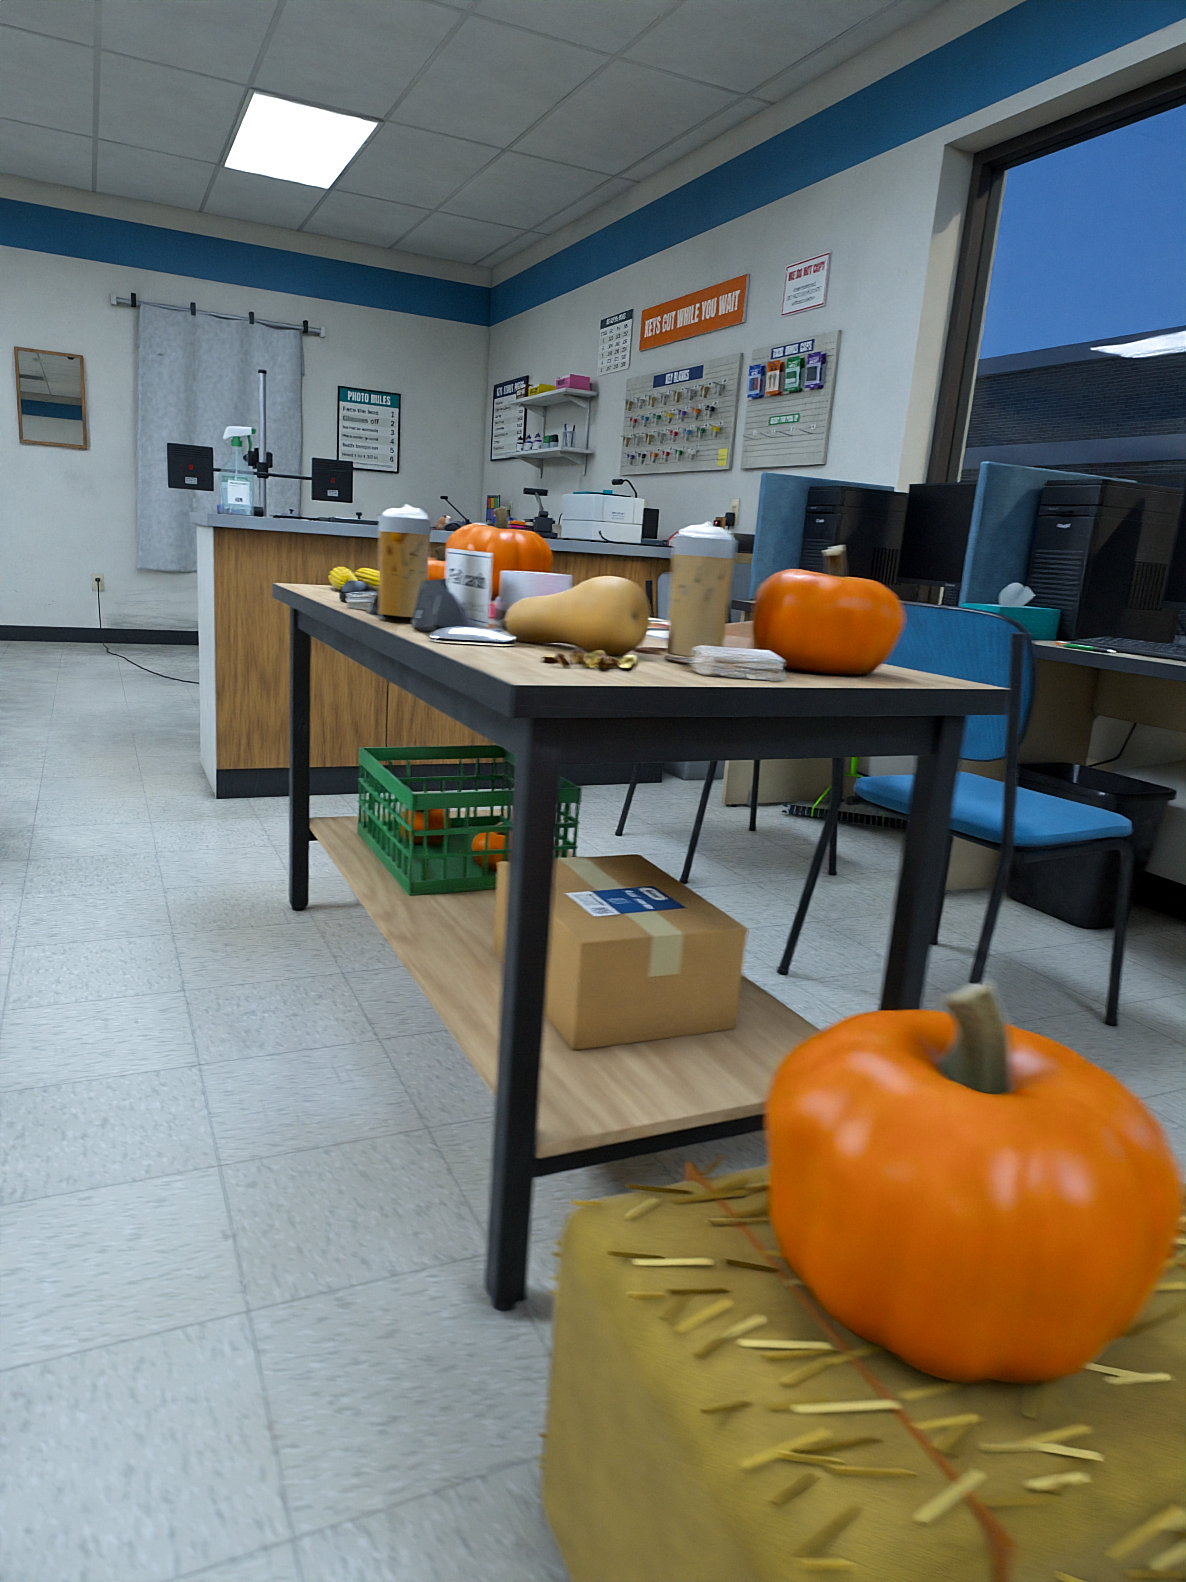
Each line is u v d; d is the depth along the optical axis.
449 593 1.418
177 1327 1.184
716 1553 0.663
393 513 1.531
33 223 6.289
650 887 1.630
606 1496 0.824
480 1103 1.692
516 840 1.110
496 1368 1.159
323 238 6.969
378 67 4.352
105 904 2.419
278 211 6.491
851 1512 0.630
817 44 3.882
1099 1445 0.696
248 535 3.220
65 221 6.353
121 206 6.454
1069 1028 2.139
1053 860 2.803
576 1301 0.871
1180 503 2.670
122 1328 1.177
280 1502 0.984
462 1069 1.795
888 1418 0.704
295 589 2.155
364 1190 1.450
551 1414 0.934
